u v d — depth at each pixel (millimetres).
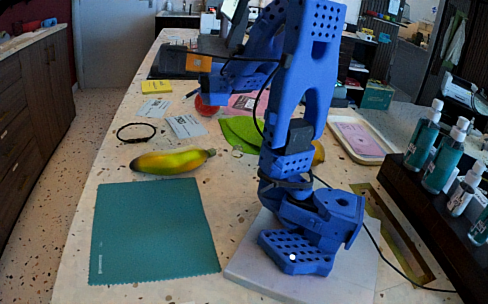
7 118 1069
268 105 247
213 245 302
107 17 2486
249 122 562
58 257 1103
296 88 227
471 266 242
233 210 359
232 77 313
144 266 265
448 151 309
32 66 1291
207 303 242
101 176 373
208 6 2412
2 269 924
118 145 446
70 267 240
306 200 272
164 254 283
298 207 269
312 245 281
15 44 1101
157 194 361
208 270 275
